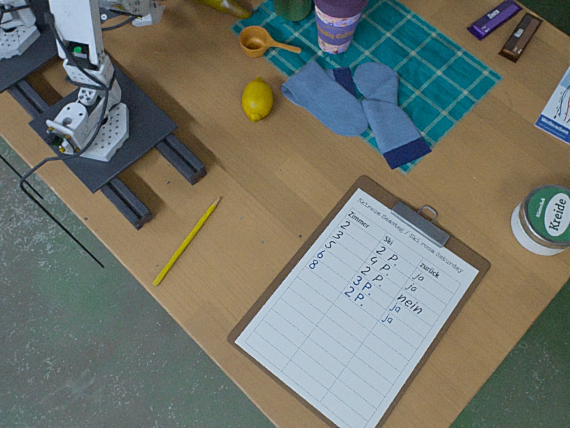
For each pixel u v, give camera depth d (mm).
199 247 790
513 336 753
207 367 1465
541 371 1481
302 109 880
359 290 768
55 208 1624
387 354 736
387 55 922
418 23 949
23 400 1424
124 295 1532
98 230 796
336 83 893
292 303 759
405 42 933
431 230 794
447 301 765
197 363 1468
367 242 794
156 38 926
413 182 836
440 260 787
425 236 793
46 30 882
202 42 925
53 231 1597
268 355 732
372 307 759
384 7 960
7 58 860
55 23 681
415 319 754
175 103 879
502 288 778
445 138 866
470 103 890
